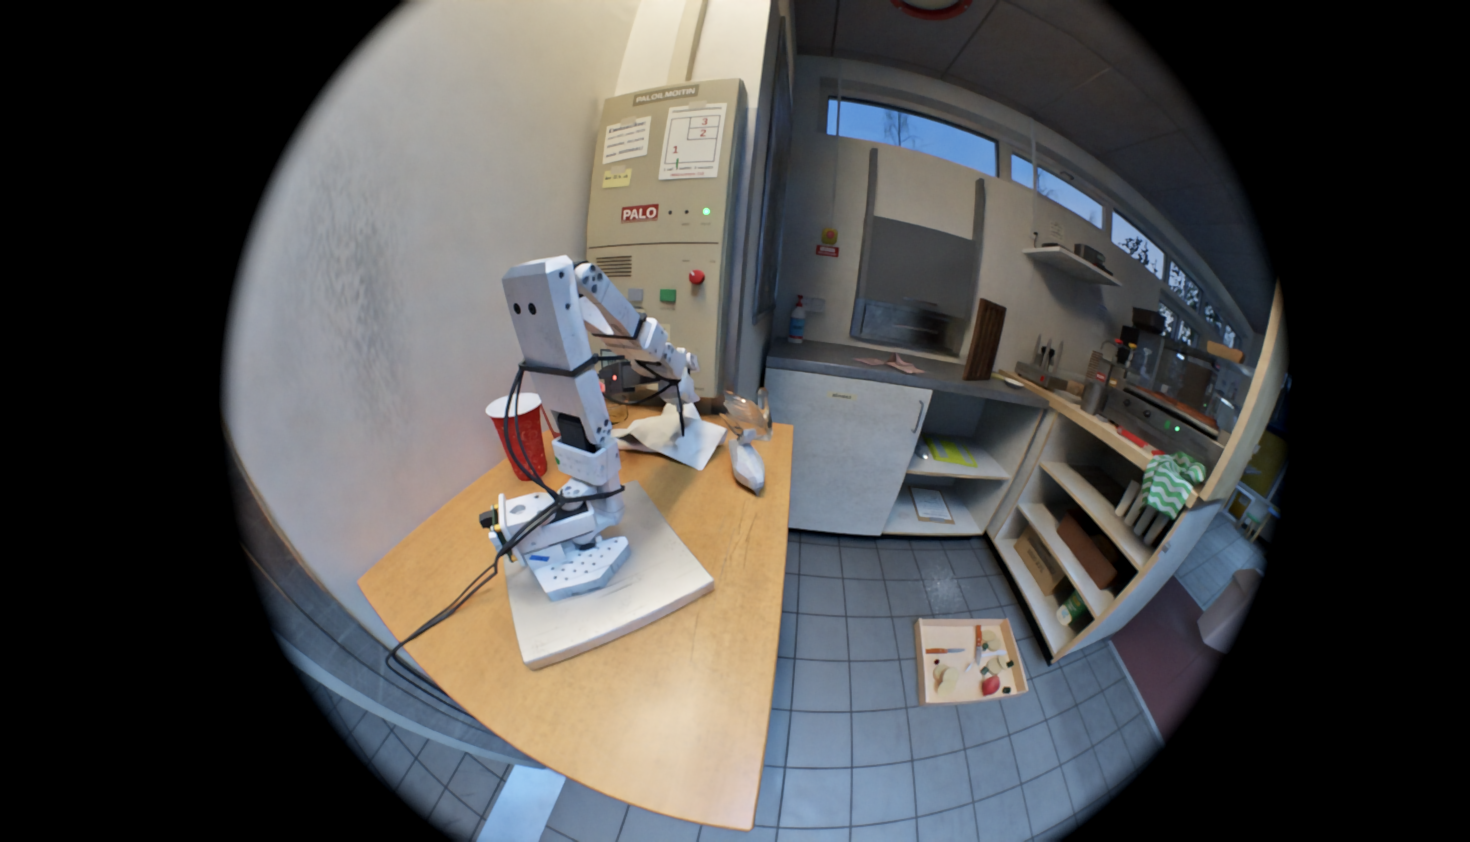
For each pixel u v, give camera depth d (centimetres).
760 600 23.6
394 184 11.2
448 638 11.8
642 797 6.9
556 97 26.6
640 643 18.1
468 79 11.9
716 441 45.2
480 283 28.5
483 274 28.6
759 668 17.4
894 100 98.6
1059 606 71.2
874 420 107.9
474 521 24.6
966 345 135.3
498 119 19.8
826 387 105.9
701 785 8.4
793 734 54.7
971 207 108.6
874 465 114.9
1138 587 34.6
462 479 28.9
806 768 43.6
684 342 51.4
